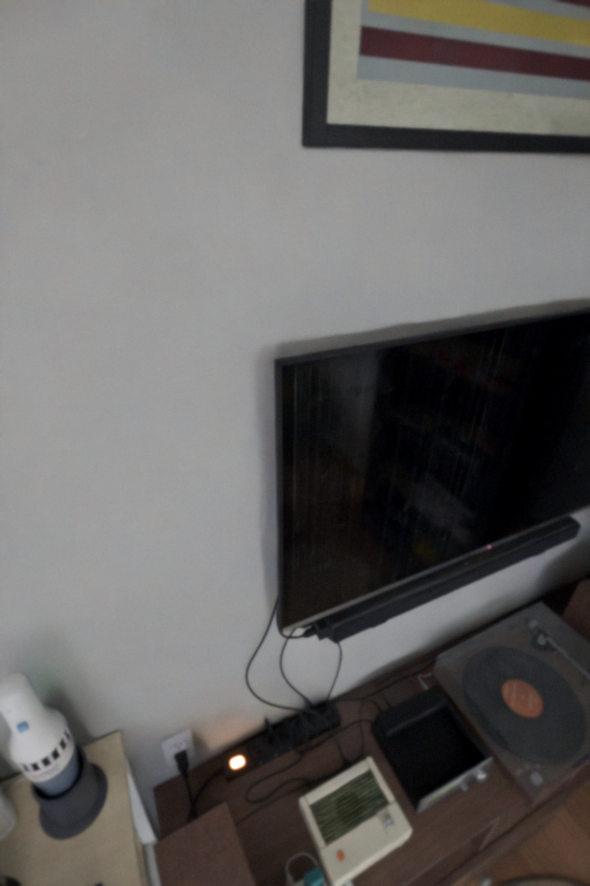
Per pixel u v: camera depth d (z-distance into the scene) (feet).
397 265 2.217
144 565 2.450
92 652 2.597
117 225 1.630
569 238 2.629
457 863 3.741
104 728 2.973
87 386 1.860
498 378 2.538
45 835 2.551
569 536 3.863
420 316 2.434
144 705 3.037
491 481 3.030
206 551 2.597
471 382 2.456
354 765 3.712
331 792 3.412
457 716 3.801
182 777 3.636
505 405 2.687
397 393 2.257
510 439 2.884
